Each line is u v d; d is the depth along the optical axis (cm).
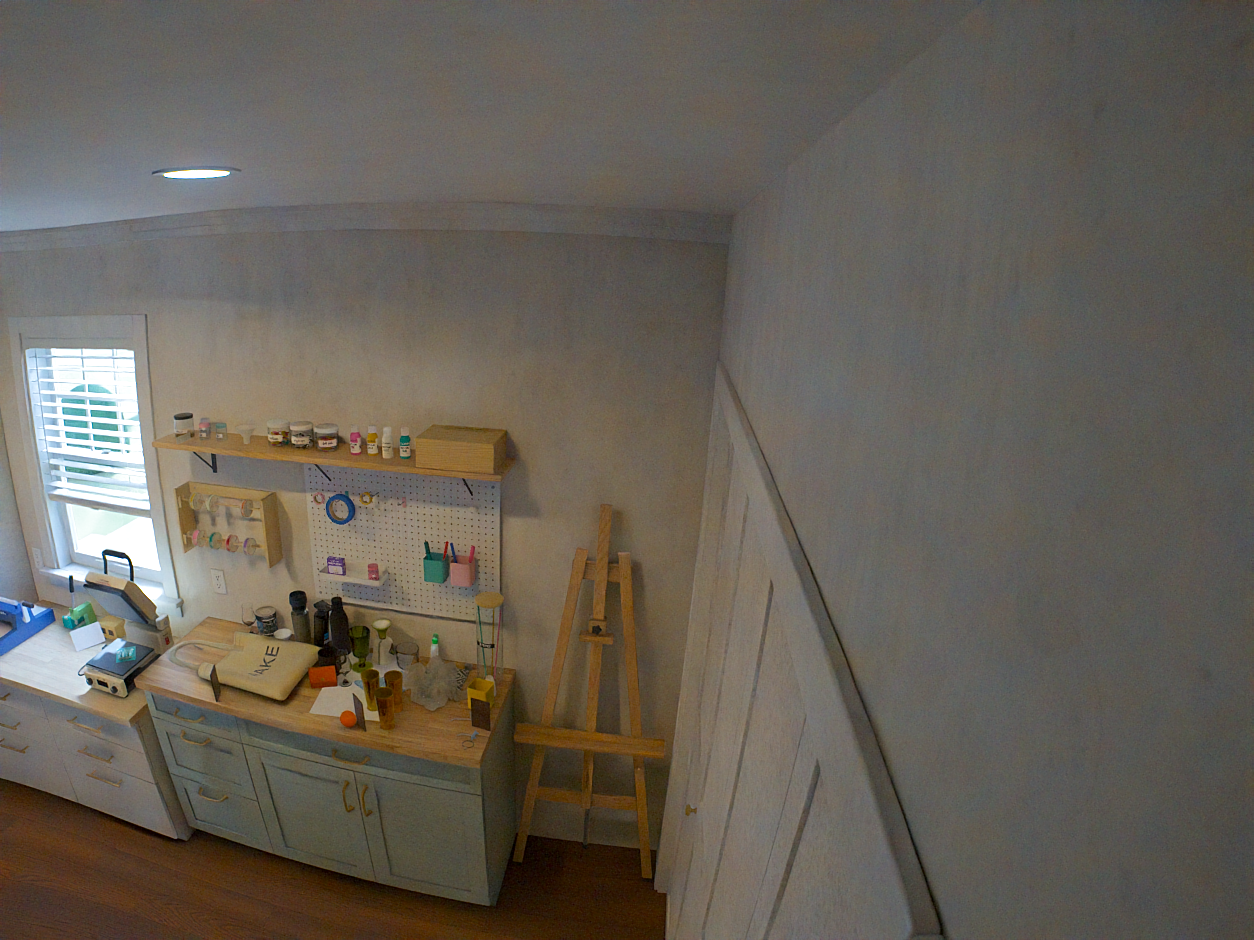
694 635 220.5
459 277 219.6
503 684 248.6
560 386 226.9
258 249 222.2
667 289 215.0
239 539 256.0
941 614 33.6
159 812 232.9
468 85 59.3
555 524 240.8
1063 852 19.0
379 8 37.3
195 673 228.3
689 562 240.3
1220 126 14.6
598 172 122.6
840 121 63.3
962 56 32.5
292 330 229.5
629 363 222.7
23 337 241.2
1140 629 17.5
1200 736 14.2
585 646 253.7
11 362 245.3
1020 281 27.3
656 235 208.4
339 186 153.4
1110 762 17.7
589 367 224.3
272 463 244.9
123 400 259.0
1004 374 28.8
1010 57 26.8
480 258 217.2
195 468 249.1
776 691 97.6
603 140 88.1
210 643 248.6
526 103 67.0
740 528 156.0
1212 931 12.9
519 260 216.4
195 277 226.9
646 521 237.5
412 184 152.2
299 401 236.8
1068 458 23.0
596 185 145.2
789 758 79.8
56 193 116.3
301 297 225.9
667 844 248.4
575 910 245.8
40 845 223.3
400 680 222.8
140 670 239.4
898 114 44.7
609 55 48.7
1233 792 12.9
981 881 24.0
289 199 185.2
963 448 33.0
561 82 57.8
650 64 50.6
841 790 40.9
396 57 49.0
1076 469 22.3
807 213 80.3
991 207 30.1
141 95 51.5
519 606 251.4
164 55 41.3
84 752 223.6
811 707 52.1
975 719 27.9
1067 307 23.3
